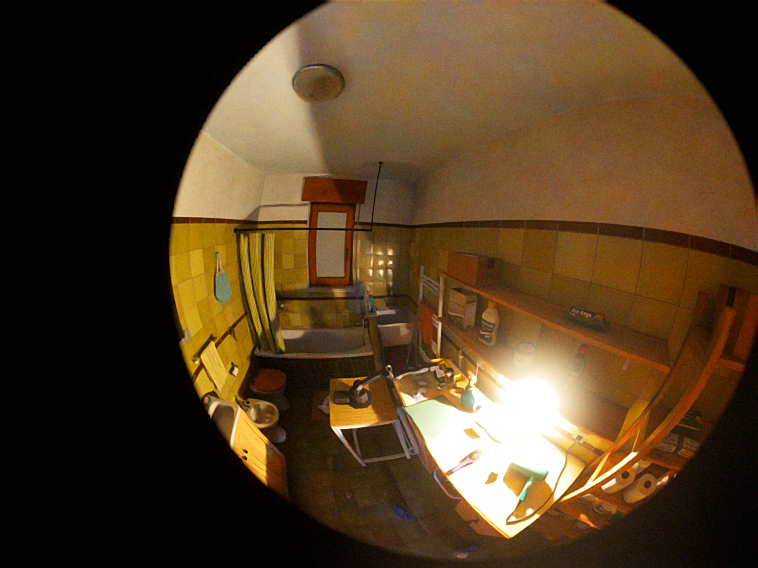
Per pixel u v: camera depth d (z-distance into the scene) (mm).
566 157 683
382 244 2377
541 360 803
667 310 340
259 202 1167
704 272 215
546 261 817
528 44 274
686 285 281
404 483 644
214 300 398
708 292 194
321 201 1742
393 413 853
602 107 450
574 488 277
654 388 305
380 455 882
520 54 337
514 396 924
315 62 209
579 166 636
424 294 2101
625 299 495
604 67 241
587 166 603
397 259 2539
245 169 677
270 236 1037
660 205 361
